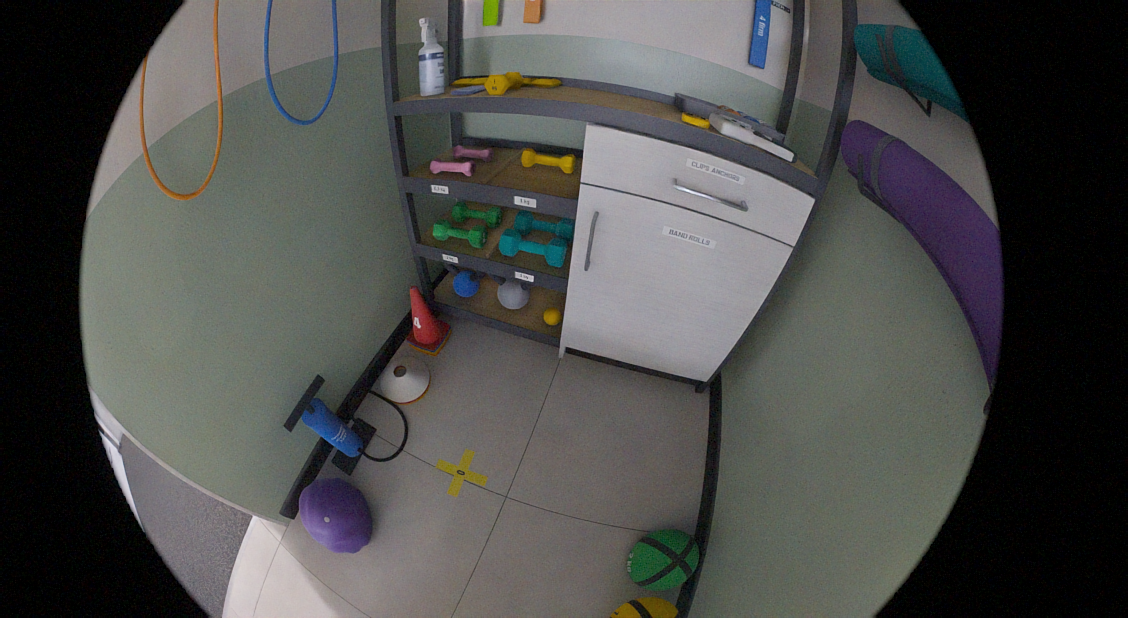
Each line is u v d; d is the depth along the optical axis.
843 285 0.398
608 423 0.930
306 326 0.649
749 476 0.544
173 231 0.218
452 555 0.595
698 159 0.511
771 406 0.580
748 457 0.591
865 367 0.286
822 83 0.397
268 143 0.393
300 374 0.641
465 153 0.892
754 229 0.552
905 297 0.207
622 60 0.709
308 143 0.502
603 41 0.682
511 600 0.506
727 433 0.765
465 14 0.700
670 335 0.839
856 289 0.352
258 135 0.358
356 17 0.421
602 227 0.692
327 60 0.430
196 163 0.230
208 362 0.339
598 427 0.920
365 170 0.724
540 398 0.992
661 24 0.583
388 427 0.865
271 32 0.239
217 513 0.384
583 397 0.999
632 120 0.525
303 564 0.431
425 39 0.531
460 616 0.448
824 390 0.392
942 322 0.110
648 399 0.993
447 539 0.630
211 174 0.254
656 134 0.527
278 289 0.538
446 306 1.130
